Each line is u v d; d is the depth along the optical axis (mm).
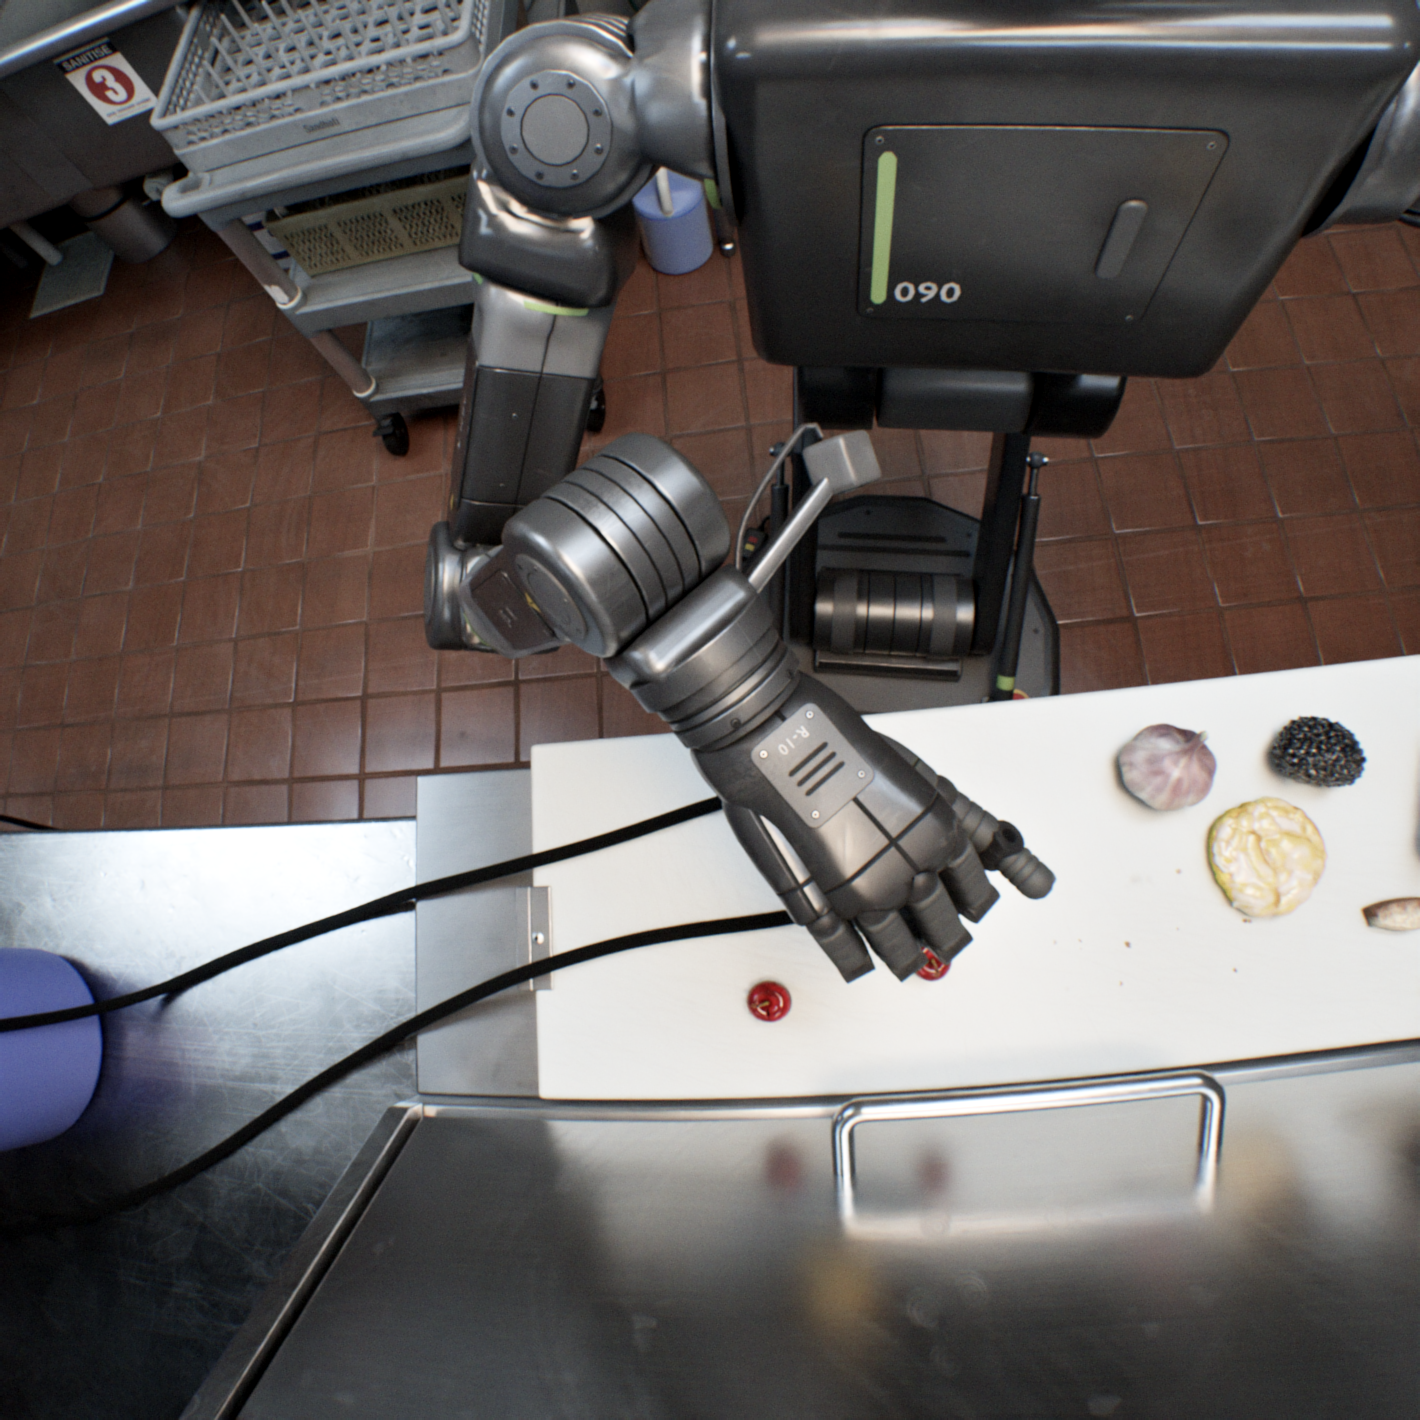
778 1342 335
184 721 1815
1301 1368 271
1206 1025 465
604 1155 482
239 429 2024
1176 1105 434
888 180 372
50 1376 588
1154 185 342
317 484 1917
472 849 625
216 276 2220
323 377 2012
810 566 1163
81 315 2323
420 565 1791
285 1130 611
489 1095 571
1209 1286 316
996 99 319
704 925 544
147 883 698
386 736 1695
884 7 308
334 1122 605
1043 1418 277
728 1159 464
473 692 1681
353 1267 407
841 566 1328
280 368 2052
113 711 1870
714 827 570
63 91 1319
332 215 1321
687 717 342
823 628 1205
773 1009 506
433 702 1694
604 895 573
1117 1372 289
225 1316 576
